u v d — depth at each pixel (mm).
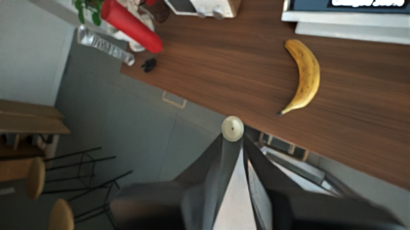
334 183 703
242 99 397
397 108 267
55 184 1800
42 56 2616
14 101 2467
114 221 1649
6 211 1342
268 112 364
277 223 55
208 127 1336
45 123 2228
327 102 313
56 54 2757
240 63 410
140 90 1808
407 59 268
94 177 2040
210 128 1326
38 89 2684
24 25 2364
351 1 273
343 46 311
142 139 1699
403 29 266
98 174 2006
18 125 1914
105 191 1899
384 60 281
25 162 2354
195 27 496
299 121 332
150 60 543
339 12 293
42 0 1954
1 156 2158
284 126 345
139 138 1723
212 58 453
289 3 327
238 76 409
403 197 777
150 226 55
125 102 1914
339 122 301
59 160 2559
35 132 1938
